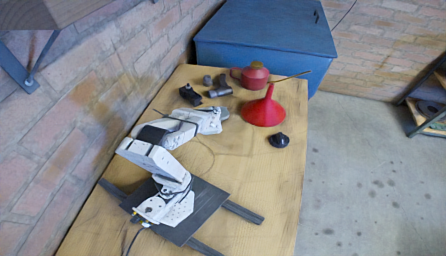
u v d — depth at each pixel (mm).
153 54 615
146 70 604
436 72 1291
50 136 342
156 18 566
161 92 698
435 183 1225
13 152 279
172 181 354
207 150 552
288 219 431
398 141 1468
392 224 1072
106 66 438
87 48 369
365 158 1381
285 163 523
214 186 459
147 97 659
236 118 621
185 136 280
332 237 1051
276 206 452
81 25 335
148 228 422
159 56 653
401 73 1458
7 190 276
